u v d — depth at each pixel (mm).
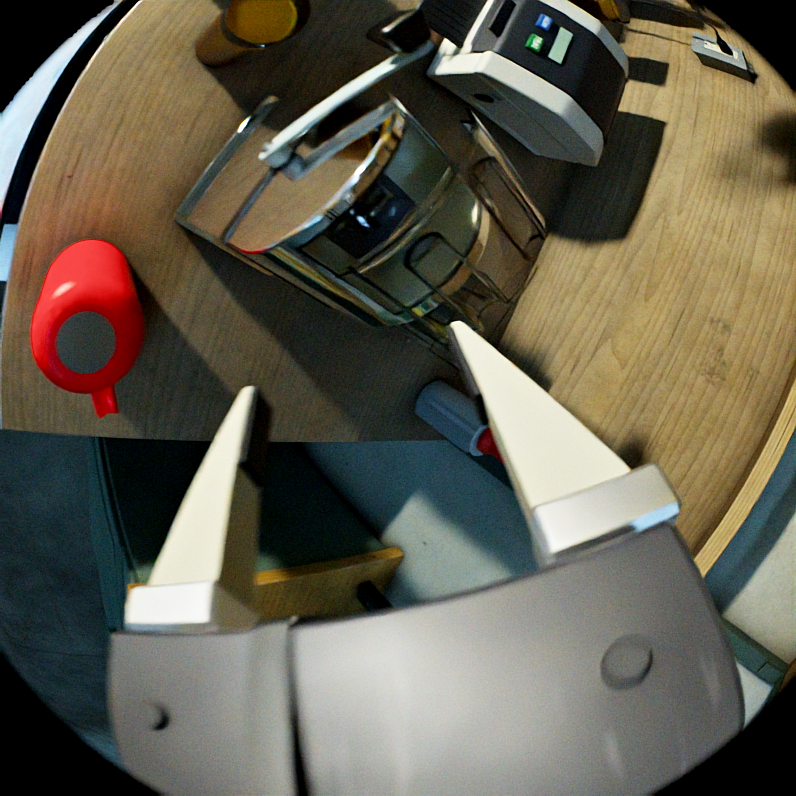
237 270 457
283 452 1184
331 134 246
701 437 538
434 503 895
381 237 327
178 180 366
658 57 545
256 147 319
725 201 507
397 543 959
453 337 123
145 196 353
